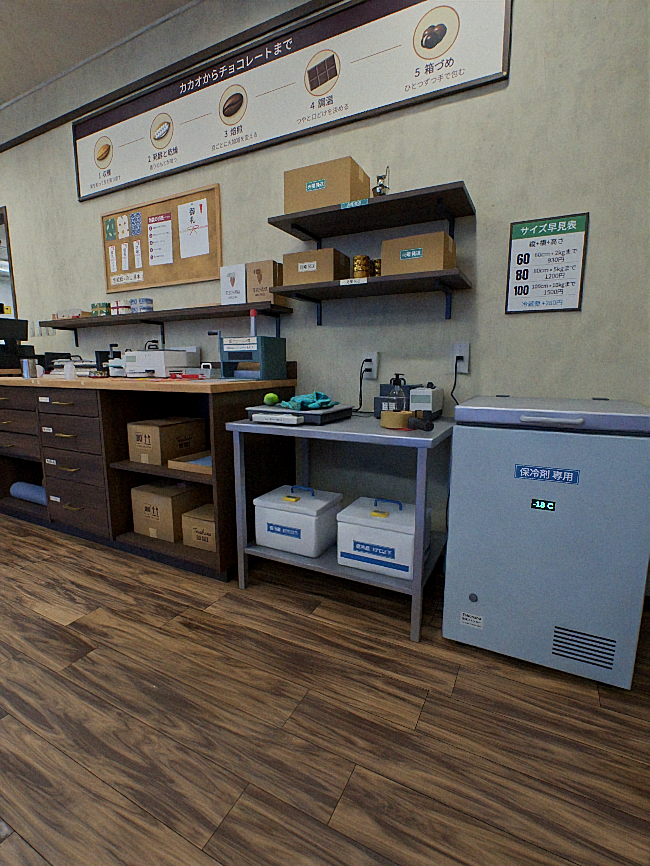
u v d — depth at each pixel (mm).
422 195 1458
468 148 1626
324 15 1780
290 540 1659
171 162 2287
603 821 840
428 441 1264
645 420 1042
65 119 2625
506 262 1624
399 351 1871
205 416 2422
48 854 782
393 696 1172
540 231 1549
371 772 950
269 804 879
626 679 1145
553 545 1182
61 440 2112
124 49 2344
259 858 780
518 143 1547
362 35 1730
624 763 965
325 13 1777
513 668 1278
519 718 1095
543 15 1453
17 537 2255
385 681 1228
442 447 1846
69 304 2895
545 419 1108
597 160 1446
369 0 1697
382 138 1769
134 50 2312
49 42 2345
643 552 1084
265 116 1988
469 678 1238
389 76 1706
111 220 2569
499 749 1005
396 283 1593
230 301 2059
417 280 1536
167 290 2456
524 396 1665
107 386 1854
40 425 2181
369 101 1757
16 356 2809
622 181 1423
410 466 1926
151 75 2263
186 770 954
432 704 1143
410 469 1929
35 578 1820
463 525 1293
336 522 1751
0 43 2344
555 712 1112
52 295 2969
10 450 2359
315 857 782
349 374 2000
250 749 1008
